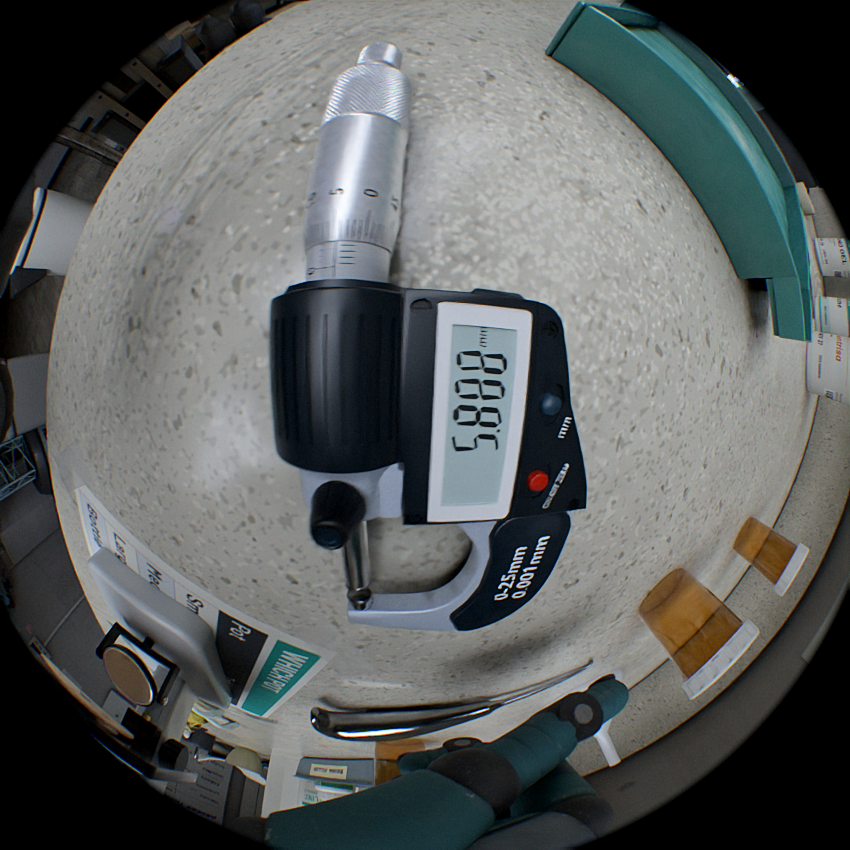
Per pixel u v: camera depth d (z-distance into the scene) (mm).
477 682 99
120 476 60
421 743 130
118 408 55
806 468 102
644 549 83
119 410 55
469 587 58
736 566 121
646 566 87
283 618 77
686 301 60
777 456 91
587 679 121
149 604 62
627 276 57
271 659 85
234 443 61
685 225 53
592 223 53
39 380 435
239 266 51
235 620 77
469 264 55
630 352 62
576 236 53
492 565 55
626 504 75
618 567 83
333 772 152
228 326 54
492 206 51
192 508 64
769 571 61
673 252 55
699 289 59
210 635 77
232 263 50
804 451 111
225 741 243
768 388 73
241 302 53
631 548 81
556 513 53
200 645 67
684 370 65
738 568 125
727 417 73
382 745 123
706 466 77
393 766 100
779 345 68
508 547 54
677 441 71
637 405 66
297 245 51
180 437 59
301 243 51
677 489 77
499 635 86
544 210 52
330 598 75
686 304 60
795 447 99
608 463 70
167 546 67
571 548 77
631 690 168
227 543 68
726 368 67
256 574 71
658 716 105
